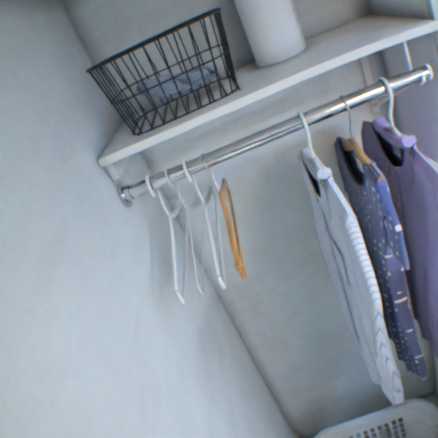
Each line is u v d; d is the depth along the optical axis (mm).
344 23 1014
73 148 720
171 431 669
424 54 820
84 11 964
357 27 902
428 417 1581
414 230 893
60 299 512
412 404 1609
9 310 413
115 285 678
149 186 844
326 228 936
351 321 1088
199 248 1337
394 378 906
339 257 879
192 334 979
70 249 582
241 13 867
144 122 938
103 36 999
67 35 902
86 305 567
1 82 554
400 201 914
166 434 647
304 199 1267
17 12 674
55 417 413
